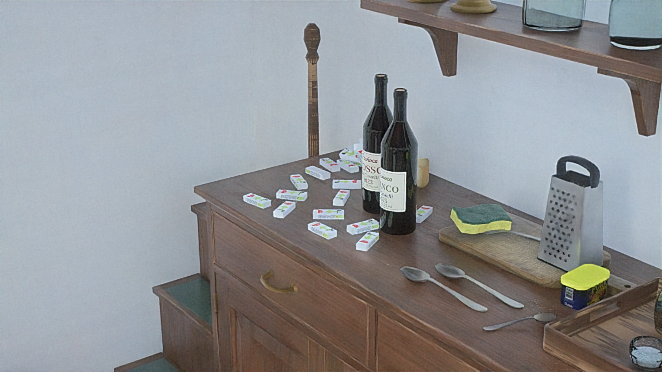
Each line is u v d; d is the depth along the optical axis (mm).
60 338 2850
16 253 2694
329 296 1995
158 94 2812
